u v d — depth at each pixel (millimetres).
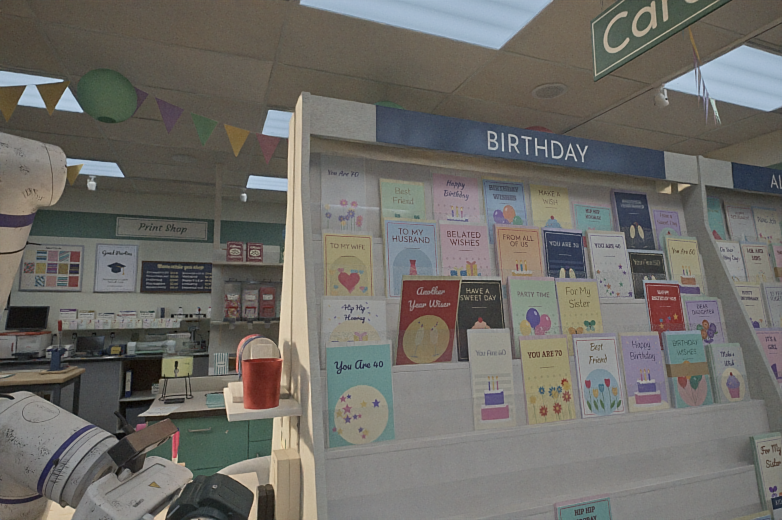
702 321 1308
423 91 3267
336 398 868
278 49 2727
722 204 1551
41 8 2358
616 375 1117
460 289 1047
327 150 1163
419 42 2685
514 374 1020
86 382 5039
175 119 3061
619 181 1512
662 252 1354
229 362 4326
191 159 4654
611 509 963
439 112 3634
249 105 3486
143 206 5989
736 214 1553
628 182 1526
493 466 923
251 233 6442
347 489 815
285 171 5128
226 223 6336
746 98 3394
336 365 880
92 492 576
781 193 1576
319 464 766
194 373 5431
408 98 3392
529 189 1264
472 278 1066
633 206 1376
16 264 916
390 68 2970
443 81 3145
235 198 6328
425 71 3011
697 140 4290
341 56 2826
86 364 5057
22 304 5419
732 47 2727
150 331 5867
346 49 2751
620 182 1513
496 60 2884
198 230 6186
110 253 5791
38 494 658
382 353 918
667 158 1395
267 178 5326
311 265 908
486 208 1198
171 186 5703
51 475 614
